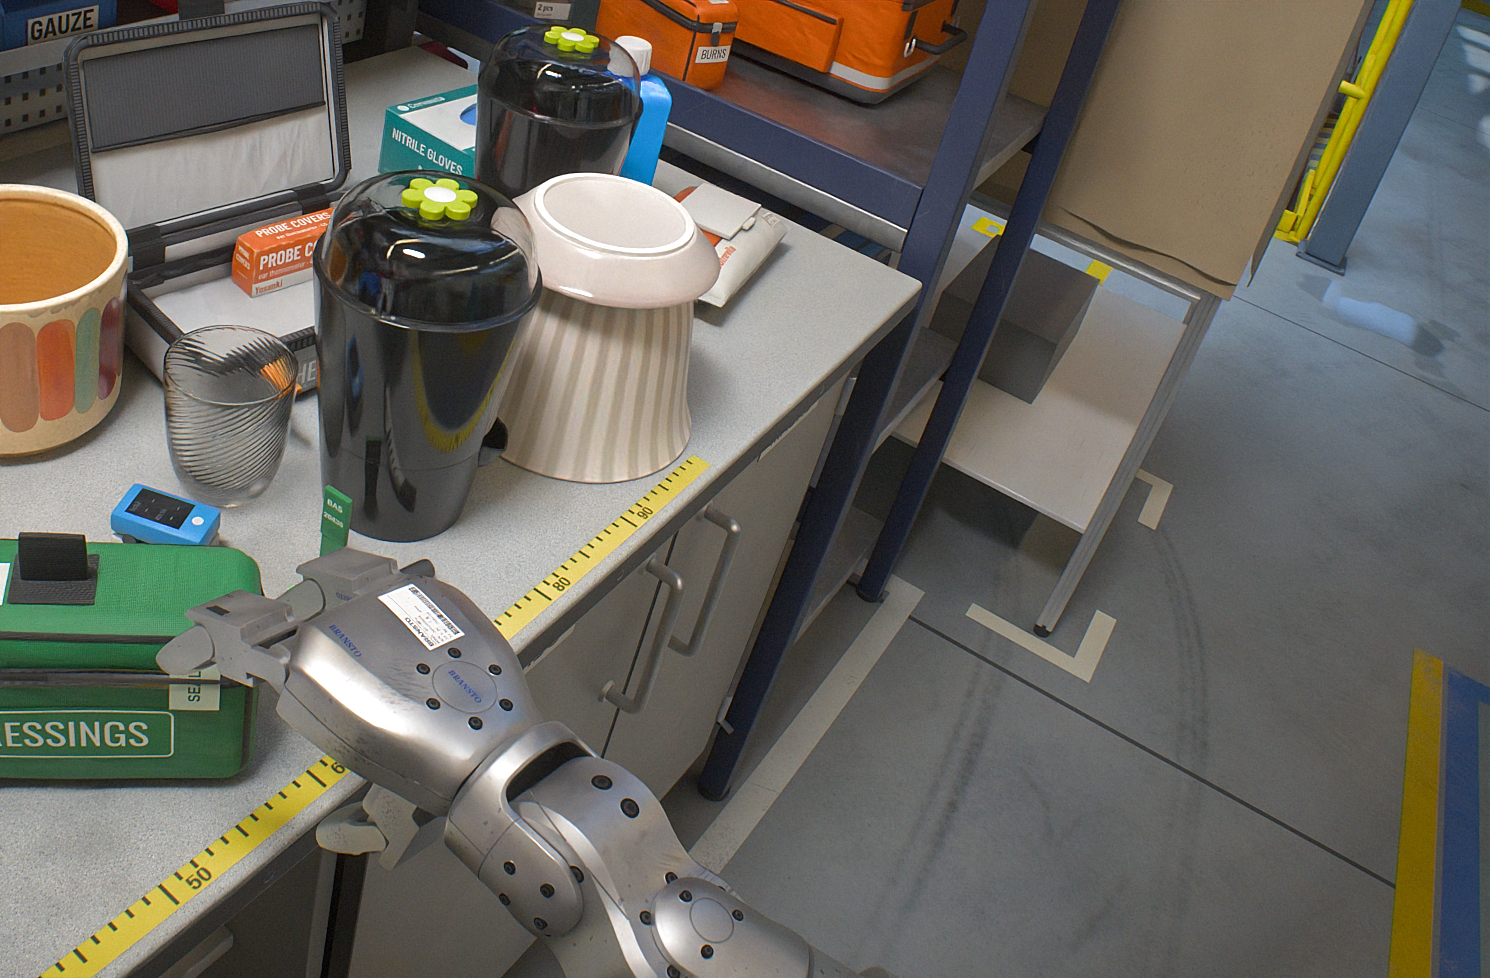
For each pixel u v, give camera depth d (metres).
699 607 1.202
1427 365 3.290
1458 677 2.107
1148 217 1.766
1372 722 1.974
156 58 0.935
